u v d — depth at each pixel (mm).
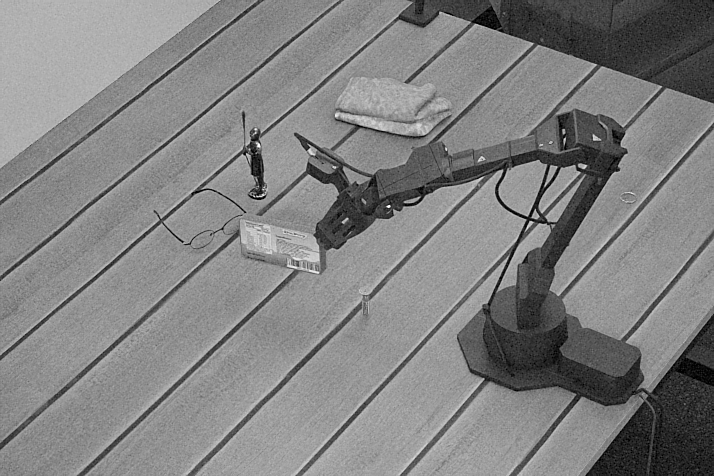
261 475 3170
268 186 3738
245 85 3987
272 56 4066
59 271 3548
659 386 3421
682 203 3703
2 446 3217
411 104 3824
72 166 3782
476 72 4025
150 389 3319
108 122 3890
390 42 4106
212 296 3498
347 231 3280
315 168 3255
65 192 3721
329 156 3254
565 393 3316
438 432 3244
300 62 4050
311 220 3661
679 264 3570
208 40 4109
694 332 3448
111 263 3566
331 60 4056
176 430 3246
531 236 3628
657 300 3495
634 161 3801
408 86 3881
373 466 3186
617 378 3269
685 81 4926
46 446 3217
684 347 3429
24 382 3331
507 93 3970
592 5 4596
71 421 3261
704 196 3720
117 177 3757
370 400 3301
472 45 4098
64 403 3293
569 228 3219
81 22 3833
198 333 3425
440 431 3246
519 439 3233
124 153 3814
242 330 3431
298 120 3898
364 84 3906
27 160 3795
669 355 3388
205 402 3295
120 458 3197
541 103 3944
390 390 3319
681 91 4935
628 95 3965
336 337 3418
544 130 3146
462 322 3449
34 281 3527
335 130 3873
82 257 3578
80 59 3872
